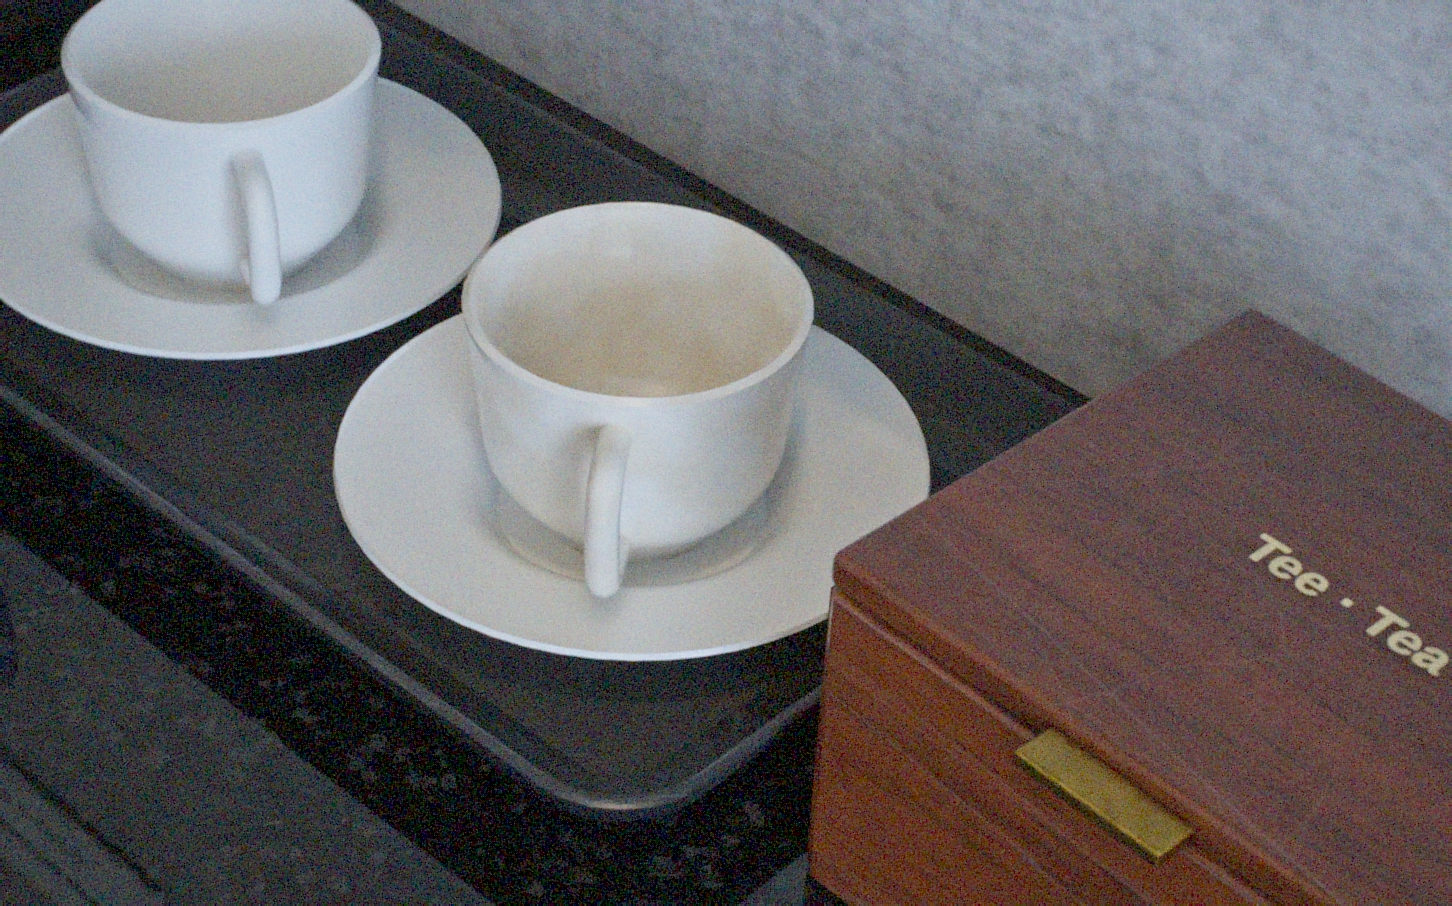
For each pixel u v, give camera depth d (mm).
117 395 743
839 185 812
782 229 828
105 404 740
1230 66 694
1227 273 724
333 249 791
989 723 558
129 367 752
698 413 646
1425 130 662
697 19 824
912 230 799
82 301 743
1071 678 548
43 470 726
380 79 831
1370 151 676
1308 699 547
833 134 805
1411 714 545
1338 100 676
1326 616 566
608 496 631
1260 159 700
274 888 620
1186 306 739
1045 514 586
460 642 676
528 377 646
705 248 704
